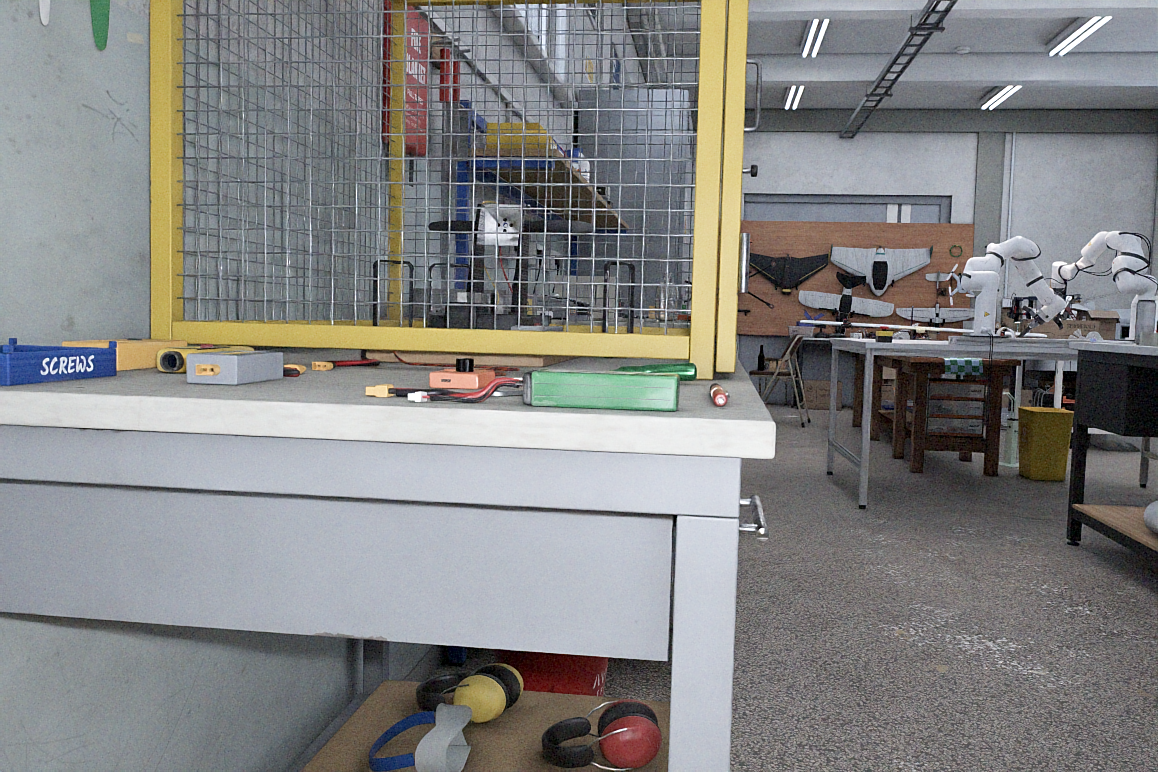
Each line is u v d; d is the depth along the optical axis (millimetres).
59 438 671
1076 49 7843
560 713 1725
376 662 1863
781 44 7951
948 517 4591
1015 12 6267
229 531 743
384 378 884
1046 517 4651
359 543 730
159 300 1060
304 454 648
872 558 3750
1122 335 9453
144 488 750
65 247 1009
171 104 1045
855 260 10285
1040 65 7969
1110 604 3200
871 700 2333
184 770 1279
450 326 1183
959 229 10187
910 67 8105
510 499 631
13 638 952
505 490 631
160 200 1052
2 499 767
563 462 625
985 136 10100
